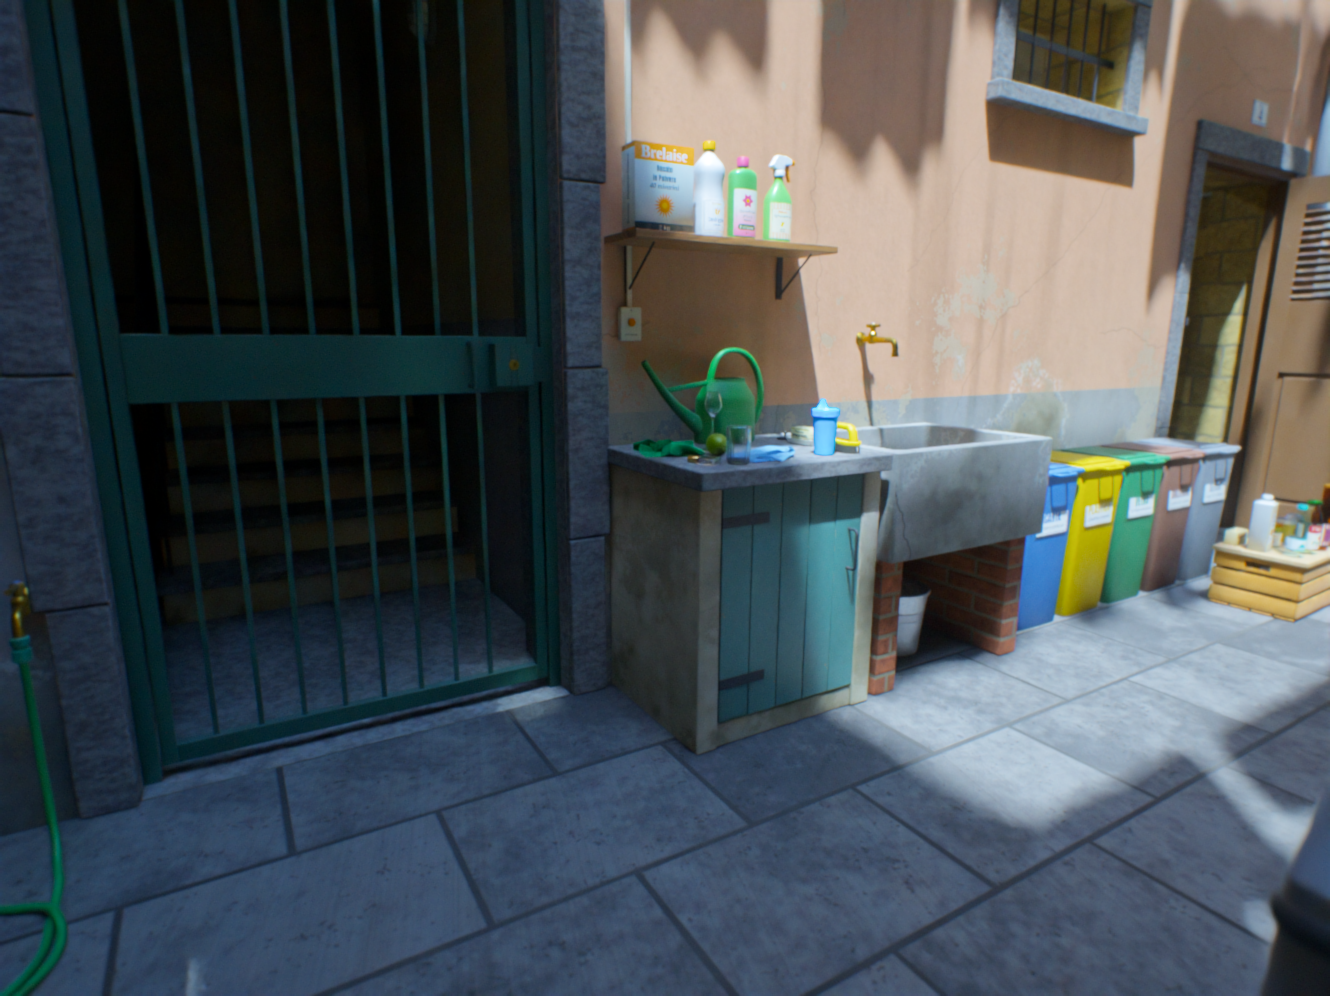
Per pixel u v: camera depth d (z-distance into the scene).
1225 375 4.620
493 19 2.690
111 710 1.776
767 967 1.381
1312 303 4.168
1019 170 3.082
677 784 1.947
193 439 3.631
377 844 1.711
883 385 2.909
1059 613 3.151
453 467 3.780
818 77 2.502
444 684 2.304
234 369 1.868
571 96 2.067
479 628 2.992
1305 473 4.282
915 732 2.215
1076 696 2.446
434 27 3.281
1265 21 3.813
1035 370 3.372
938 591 2.954
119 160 4.259
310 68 4.644
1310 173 4.338
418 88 3.626
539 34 2.090
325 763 2.038
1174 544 3.485
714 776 1.986
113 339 1.735
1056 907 1.530
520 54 2.078
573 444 2.257
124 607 1.837
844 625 2.292
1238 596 3.242
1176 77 3.515
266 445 3.817
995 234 3.078
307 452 3.919
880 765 2.041
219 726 2.227
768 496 2.049
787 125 2.474
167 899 1.540
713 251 2.389
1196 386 4.763
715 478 1.894
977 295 3.089
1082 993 1.328
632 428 2.383
